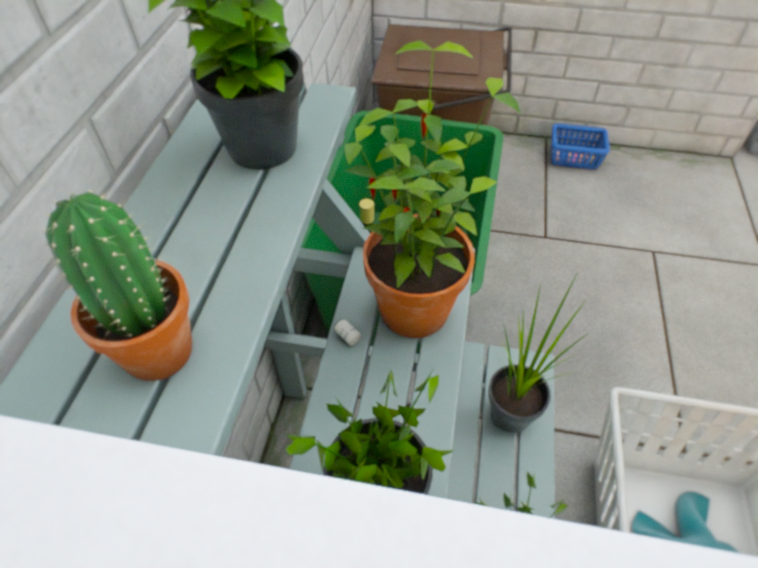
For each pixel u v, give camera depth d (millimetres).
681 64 1699
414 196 596
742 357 1409
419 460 534
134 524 137
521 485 911
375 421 599
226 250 541
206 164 616
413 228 683
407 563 131
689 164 1880
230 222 557
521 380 878
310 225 1244
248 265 521
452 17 1717
